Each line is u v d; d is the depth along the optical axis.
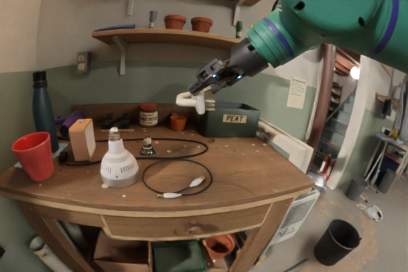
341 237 0.776
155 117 0.678
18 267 0.252
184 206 0.292
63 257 0.341
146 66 0.674
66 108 0.634
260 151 0.559
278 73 0.827
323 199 1.409
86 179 0.304
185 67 0.718
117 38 0.458
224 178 0.390
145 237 0.353
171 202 0.294
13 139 0.392
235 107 0.797
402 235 0.637
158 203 0.286
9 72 0.325
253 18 0.676
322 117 0.899
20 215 0.370
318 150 2.318
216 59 0.263
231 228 0.408
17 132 0.418
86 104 0.651
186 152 0.502
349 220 1.041
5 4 0.189
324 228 1.021
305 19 0.098
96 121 0.686
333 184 1.562
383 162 1.505
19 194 0.196
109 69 0.633
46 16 0.408
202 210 0.308
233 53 0.275
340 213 1.160
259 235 0.470
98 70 0.619
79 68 0.543
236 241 0.893
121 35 0.455
